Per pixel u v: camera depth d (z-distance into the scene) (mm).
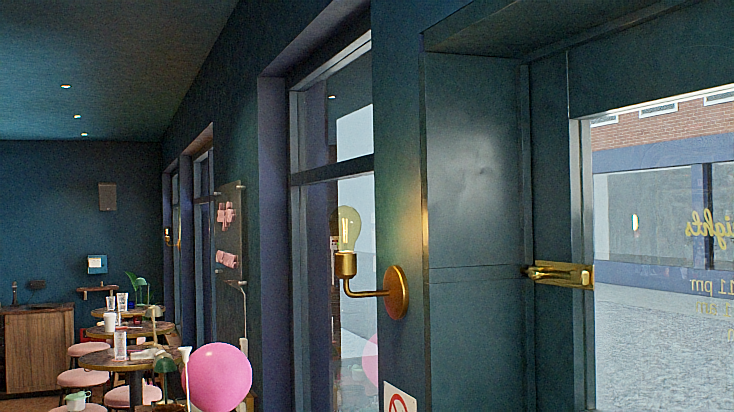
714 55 810
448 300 1128
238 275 2689
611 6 886
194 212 5399
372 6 1340
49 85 4407
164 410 2969
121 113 5669
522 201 1170
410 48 1172
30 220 7347
